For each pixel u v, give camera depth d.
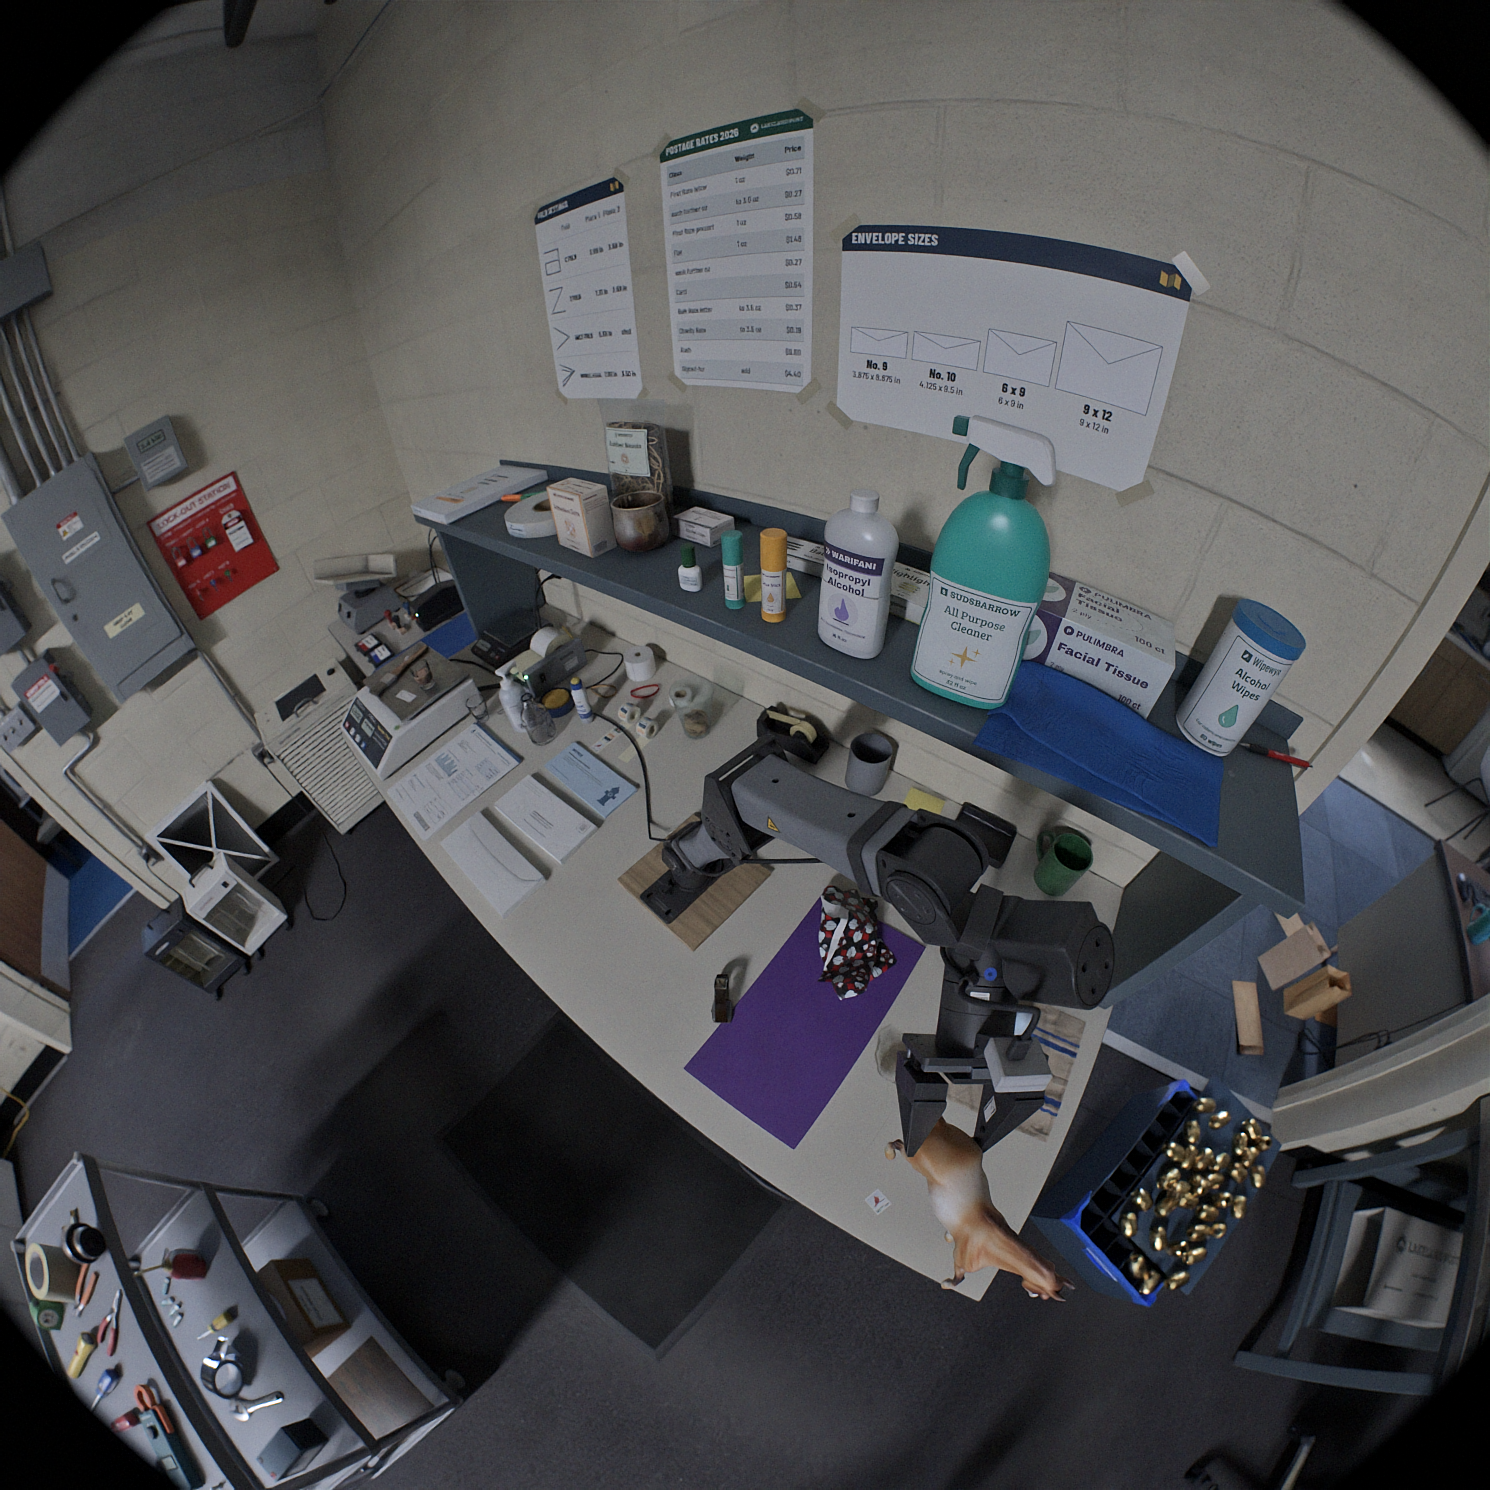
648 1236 0.982
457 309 0.952
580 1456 0.497
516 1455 0.465
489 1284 0.836
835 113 0.357
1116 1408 0.472
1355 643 0.377
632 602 0.744
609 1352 0.741
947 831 0.354
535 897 0.871
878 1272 0.906
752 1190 1.079
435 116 0.543
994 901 0.346
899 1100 0.361
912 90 0.297
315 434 1.358
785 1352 0.759
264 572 1.424
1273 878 0.362
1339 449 0.291
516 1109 1.206
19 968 0.789
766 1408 0.641
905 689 0.560
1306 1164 0.801
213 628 1.325
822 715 1.104
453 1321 0.734
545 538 0.884
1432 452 0.207
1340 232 0.154
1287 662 0.369
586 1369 0.697
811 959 0.790
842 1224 0.510
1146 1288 0.595
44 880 1.239
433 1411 0.431
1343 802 1.813
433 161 0.644
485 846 0.927
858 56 0.285
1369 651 0.366
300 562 1.542
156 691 1.187
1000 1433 0.508
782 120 0.389
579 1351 0.734
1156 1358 0.549
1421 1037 0.552
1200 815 0.419
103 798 1.061
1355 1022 0.922
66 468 0.592
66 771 0.889
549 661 1.219
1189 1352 0.524
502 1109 1.201
